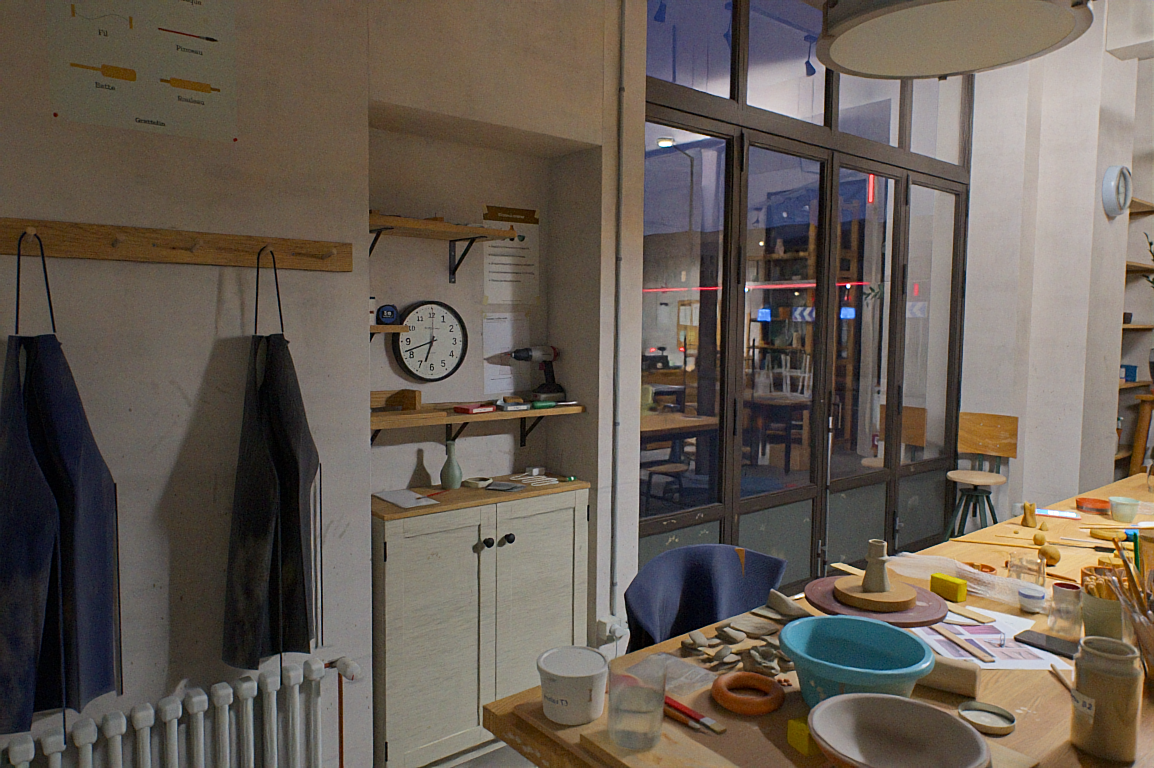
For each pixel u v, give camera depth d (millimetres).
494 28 2501
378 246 2627
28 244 1750
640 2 2887
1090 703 1255
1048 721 1373
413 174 2692
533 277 3037
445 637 2533
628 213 2912
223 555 2074
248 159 2054
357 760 2353
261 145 2072
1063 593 1886
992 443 4819
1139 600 1559
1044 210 4859
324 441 2229
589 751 1238
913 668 1289
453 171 2789
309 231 2166
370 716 2371
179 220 1959
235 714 2118
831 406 4106
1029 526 2696
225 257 2013
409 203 2689
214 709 2083
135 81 1879
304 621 2068
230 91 2015
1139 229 5778
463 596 2567
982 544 2483
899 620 1576
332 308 2221
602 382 2881
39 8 1754
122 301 1891
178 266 1964
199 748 1980
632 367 2973
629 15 2857
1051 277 4842
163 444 1966
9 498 1675
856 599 1647
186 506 2009
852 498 4368
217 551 2064
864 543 4477
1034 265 4913
